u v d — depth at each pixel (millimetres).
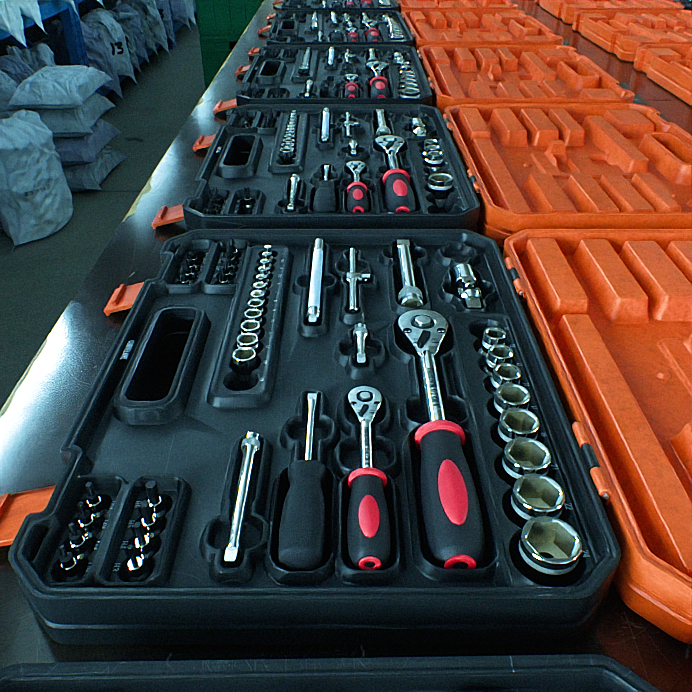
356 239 702
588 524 390
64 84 2610
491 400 490
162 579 363
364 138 989
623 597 387
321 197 762
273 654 366
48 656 365
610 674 312
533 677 314
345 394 487
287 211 765
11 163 2301
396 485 423
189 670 314
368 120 1053
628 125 1018
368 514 382
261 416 479
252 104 1090
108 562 372
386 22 1740
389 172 835
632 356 559
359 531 375
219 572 364
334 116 1075
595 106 1092
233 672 313
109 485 422
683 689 350
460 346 542
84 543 385
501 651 368
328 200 757
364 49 1477
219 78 1415
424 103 1133
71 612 350
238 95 1136
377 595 345
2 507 432
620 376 505
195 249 696
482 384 501
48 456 491
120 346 529
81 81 2679
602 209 758
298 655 366
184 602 345
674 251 674
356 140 972
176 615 351
